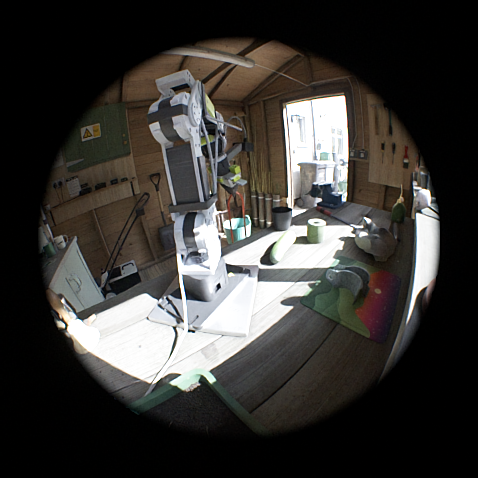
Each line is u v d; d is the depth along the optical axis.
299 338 0.289
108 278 1.532
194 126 0.263
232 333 0.308
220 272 0.382
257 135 2.506
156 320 0.344
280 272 0.478
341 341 0.261
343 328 0.285
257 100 2.123
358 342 0.248
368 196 1.587
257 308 0.373
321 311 0.334
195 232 0.323
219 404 0.168
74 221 1.517
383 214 0.782
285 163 2.252
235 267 0.479
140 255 2.197
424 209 0.236
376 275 0.393
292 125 3.283
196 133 0.284
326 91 1.371
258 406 0.189
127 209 1.927
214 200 0.352
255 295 0.411
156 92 1.530
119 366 0.239
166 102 0.218
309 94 1.536
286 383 0.215
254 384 0.221
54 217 1.285
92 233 1.704
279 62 1.502
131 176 1.774
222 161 0.524
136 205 1.854
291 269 0.484
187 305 0.364
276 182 2.596
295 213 3.541
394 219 0.680
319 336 0.283
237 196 2.938
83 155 1.178
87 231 1.655
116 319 0.351
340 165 4.858
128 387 0.204
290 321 0.329
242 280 0.429
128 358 0.259
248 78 1.780
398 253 0.459
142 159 1.855
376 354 0.213
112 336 0.303
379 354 0.211
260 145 2.546
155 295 0.434
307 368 0.231
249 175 2.697
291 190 2.435
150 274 2.084
